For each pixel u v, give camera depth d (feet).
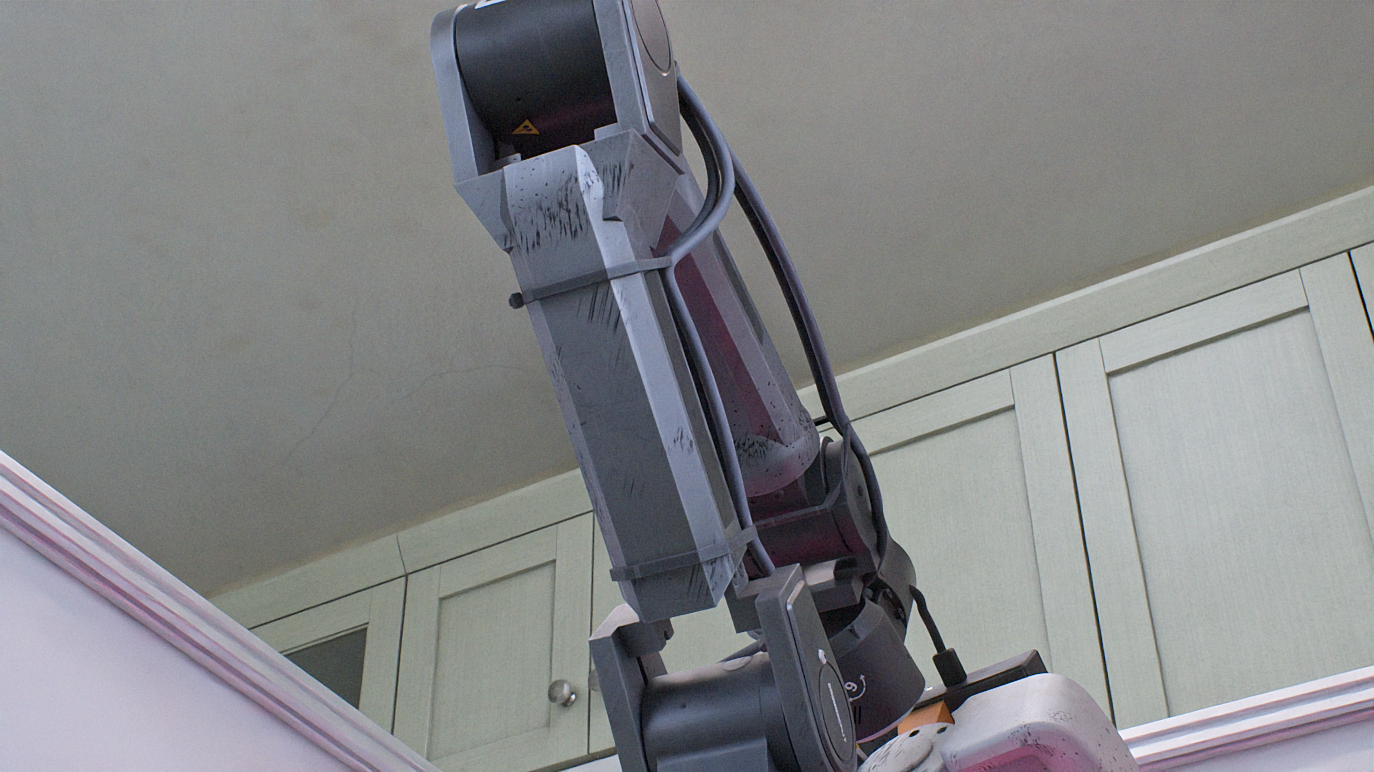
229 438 10.708
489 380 10.350
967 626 7.754
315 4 8.400
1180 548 7.467
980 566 7.881
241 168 9.142
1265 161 9.178
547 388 10.407
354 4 8.402
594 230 2.484
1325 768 5.228
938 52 8.643
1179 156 9.146
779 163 9.153
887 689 3.183
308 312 9.921
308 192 9.267
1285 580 7.174
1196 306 8.022
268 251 9.575
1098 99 8.866
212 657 4.963
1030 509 7.879
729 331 2.919
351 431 10.672
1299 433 7.484
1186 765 5.425
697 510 2.547
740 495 2.667
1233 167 9.206
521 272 2.536
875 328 10.062
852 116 8.930
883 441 8.459
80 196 9.272
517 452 10.832
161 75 8.698
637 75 2.535
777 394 3.010
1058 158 9.147
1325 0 8.442
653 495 2.544
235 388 10.379
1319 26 8.553
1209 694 7.076
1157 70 8.737
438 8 8.424
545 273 2.512
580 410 2.542
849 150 9.094
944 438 8.335
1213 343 7.912
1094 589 7.527
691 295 2.882
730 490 2.683
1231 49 8.649
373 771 5.420
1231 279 7.977
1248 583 7.242
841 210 9.397
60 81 8.719
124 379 10.313
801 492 3.076
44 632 4.519
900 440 8.415
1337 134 9.050
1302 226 7.874
